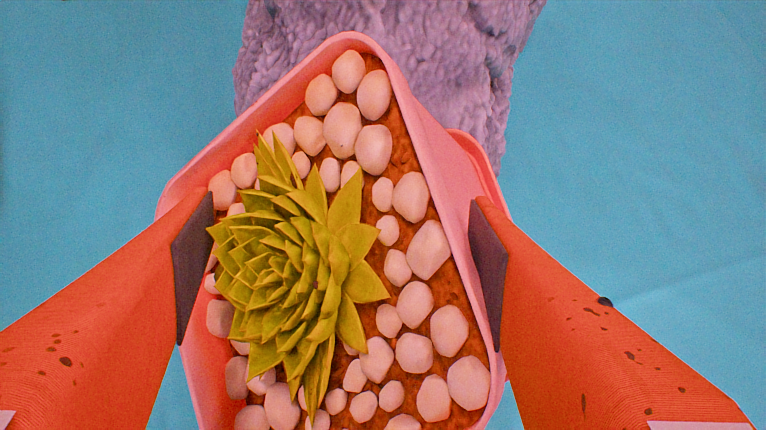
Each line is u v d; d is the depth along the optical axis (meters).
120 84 0.323
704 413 0.076
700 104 0.383
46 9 0.340
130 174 0.297
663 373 0.083
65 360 0.082
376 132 0.147
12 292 0.261
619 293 0.306
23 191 0.284
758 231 0.340
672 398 0.078
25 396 0.074
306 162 0.161
